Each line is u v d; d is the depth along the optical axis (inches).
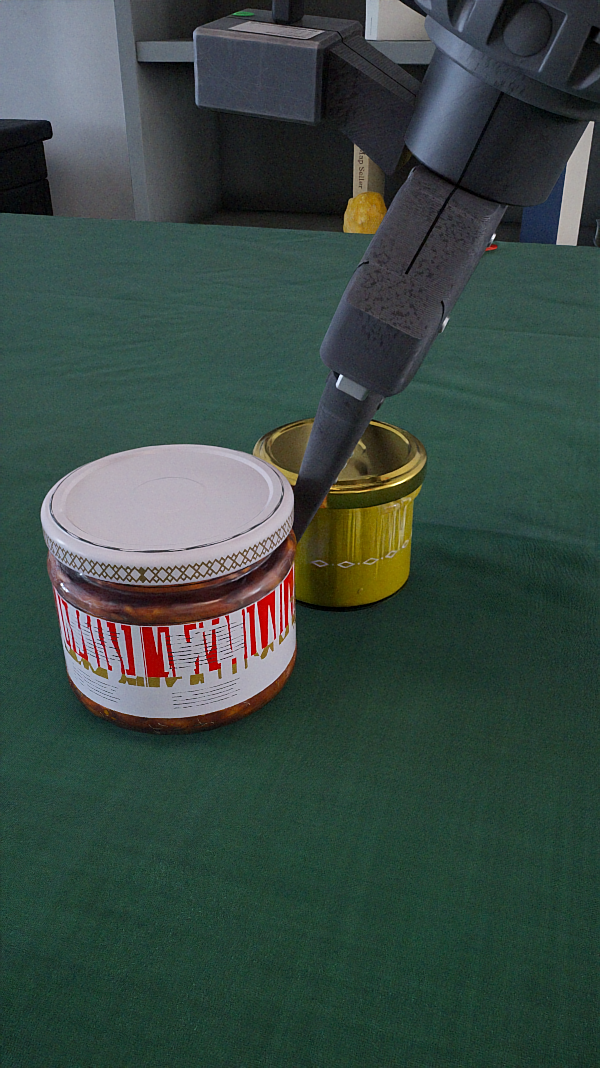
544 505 18.04
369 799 11.31
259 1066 8.45
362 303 9.96
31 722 12.56
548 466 19.59
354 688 13.17
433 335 10.21
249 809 11.17
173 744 12.17
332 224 56.15
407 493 13.83
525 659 13.75
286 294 31.67
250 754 12.00
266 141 58.11
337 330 10.18
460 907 9.94
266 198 59.91
